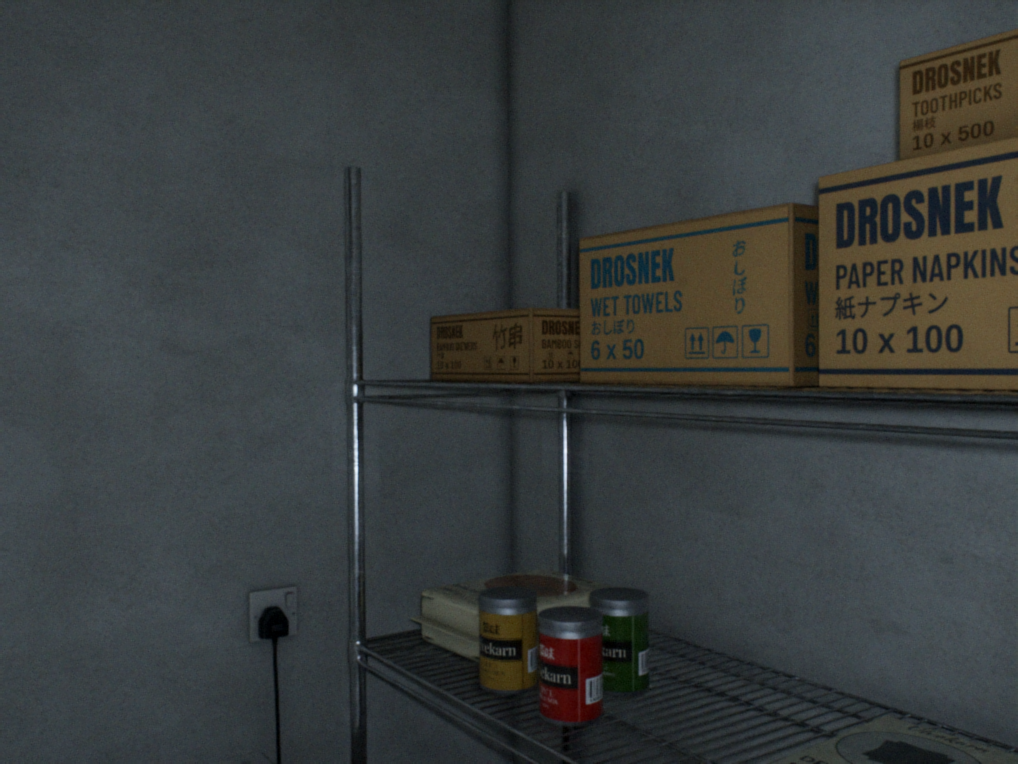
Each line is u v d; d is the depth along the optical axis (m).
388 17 1.813
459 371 1.450
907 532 1.237
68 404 1.509
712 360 1.028
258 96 1.674
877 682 1.277
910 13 1.221
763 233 0.970
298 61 1.714
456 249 1.902
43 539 1.491
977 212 0.788
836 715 1.332
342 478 1.771
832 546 1.332
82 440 1.521
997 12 1.129
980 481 1.156
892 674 1.259
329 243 1.751
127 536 1.561
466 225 1.914
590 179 1.752
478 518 1.938
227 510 1.652
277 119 1.694
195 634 1.624
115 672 1.553
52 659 1.500
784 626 1.404
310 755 1.742
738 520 1.473
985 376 0.784
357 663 1.544
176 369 1.601
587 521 1.776
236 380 1.658
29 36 1.472
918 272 0.833
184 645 1.614
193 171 1.613
